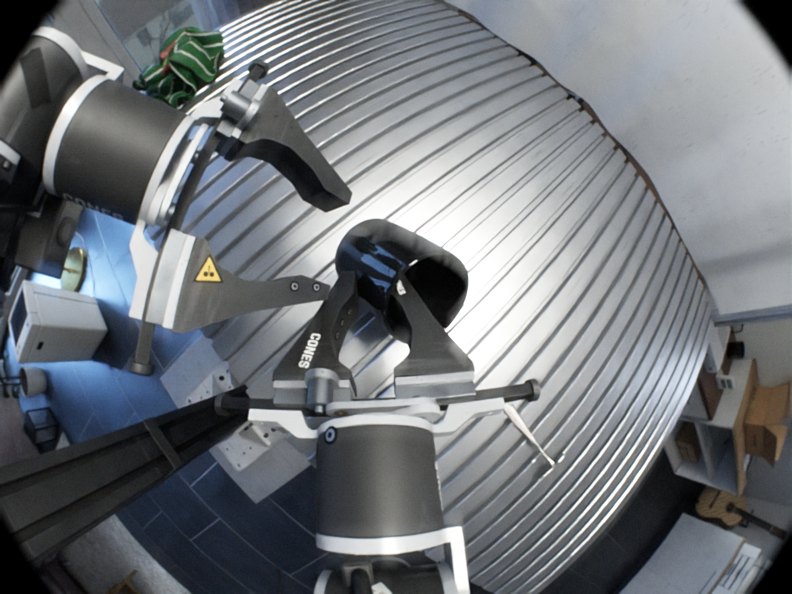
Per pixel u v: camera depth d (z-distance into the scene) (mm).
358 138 312
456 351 145
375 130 316
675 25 133
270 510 880
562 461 290
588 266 327
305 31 334
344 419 108
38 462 59
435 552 257
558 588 941
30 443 507
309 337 150
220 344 263
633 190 365
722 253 299
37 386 649
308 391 121
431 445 113
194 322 99
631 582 897
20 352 381
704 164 255
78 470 92
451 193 315
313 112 310
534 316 321
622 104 318
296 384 132
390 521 80
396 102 329
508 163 346
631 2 155
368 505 84
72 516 61
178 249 94
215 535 817
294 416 127
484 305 302
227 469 481
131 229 944
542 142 347
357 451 98
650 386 321
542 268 330
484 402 134
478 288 304
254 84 111
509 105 350
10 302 665
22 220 53
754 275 249
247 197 287
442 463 275
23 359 400
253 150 129
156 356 902
